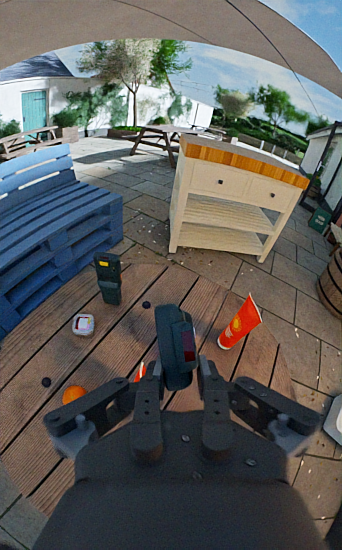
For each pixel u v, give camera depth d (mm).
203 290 657
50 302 515
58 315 492
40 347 415
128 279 637
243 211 1673
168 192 2539
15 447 211
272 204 1301
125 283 623
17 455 198
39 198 1217
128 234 1719
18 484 141
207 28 869
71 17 479
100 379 399
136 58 3362
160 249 1639
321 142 5518
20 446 219
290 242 2180
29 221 1000
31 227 946
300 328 1265
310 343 1172
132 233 1739
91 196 1293
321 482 430
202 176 1156
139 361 471
